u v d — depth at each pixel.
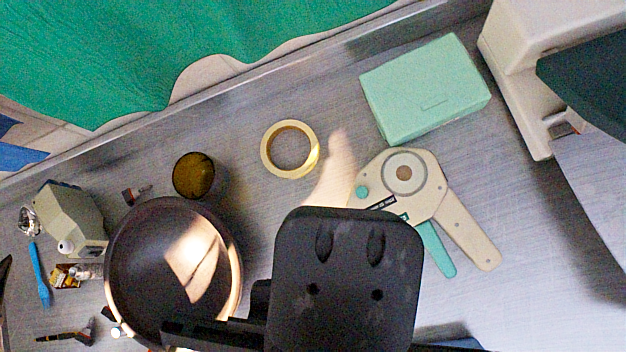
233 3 0.314
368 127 0.609
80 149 0.755
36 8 0.276
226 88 0.640
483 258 0.464
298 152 0.654
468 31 0.563
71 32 0.305
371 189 0.554
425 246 0.514
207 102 0.664
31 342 0.824
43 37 0.304
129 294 0.673
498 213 0.492
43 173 0.809
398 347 0.110
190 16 0.350
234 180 0.695
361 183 0.563
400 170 0.539
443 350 0.168
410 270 0.110
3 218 0.951
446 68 0.524
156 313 0.658
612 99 0.329
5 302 0.888
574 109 0.365
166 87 0.434
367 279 0.114
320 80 0.664
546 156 0.441
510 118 0.510
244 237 0.663
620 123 0.313
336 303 0.116
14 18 0.278
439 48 0.535
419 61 0.545
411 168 0.533
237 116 0.720
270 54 0.604
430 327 0.500
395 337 0.110
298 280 0.120
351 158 0.612
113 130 0.728
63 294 0.810
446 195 0.506
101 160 0.810
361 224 0.116
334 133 0.633
